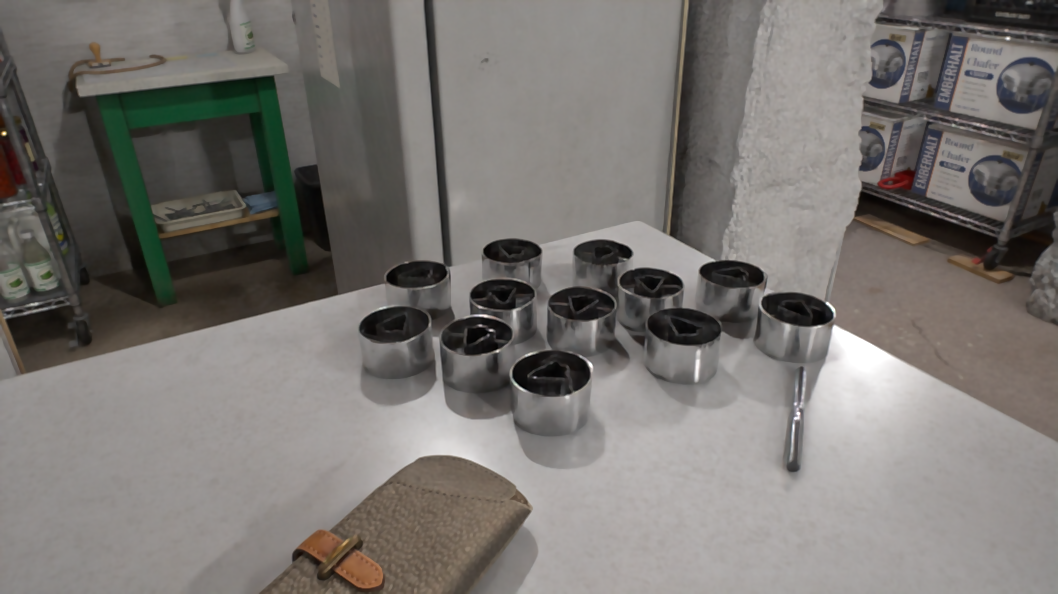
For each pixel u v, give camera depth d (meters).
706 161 1.435
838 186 1.461
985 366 2.038
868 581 0.313
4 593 0.316
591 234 0.654
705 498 0.359
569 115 1.272
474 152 1.208
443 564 0.293
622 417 0.418
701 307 0.521
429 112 1.139
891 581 0.313
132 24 2.382
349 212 1.572
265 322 0.523
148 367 0.473
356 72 1.265
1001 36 2.429
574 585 0.314
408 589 0.282
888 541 0.333
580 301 0.495
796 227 1.454
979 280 2.502
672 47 1.322
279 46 2.634
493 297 0.495
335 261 1.840
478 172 1.228
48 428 0.418
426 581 0.286
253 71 2.233
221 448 0.399
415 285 0.524
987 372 2.012
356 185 1.461
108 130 2.139
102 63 2.280
